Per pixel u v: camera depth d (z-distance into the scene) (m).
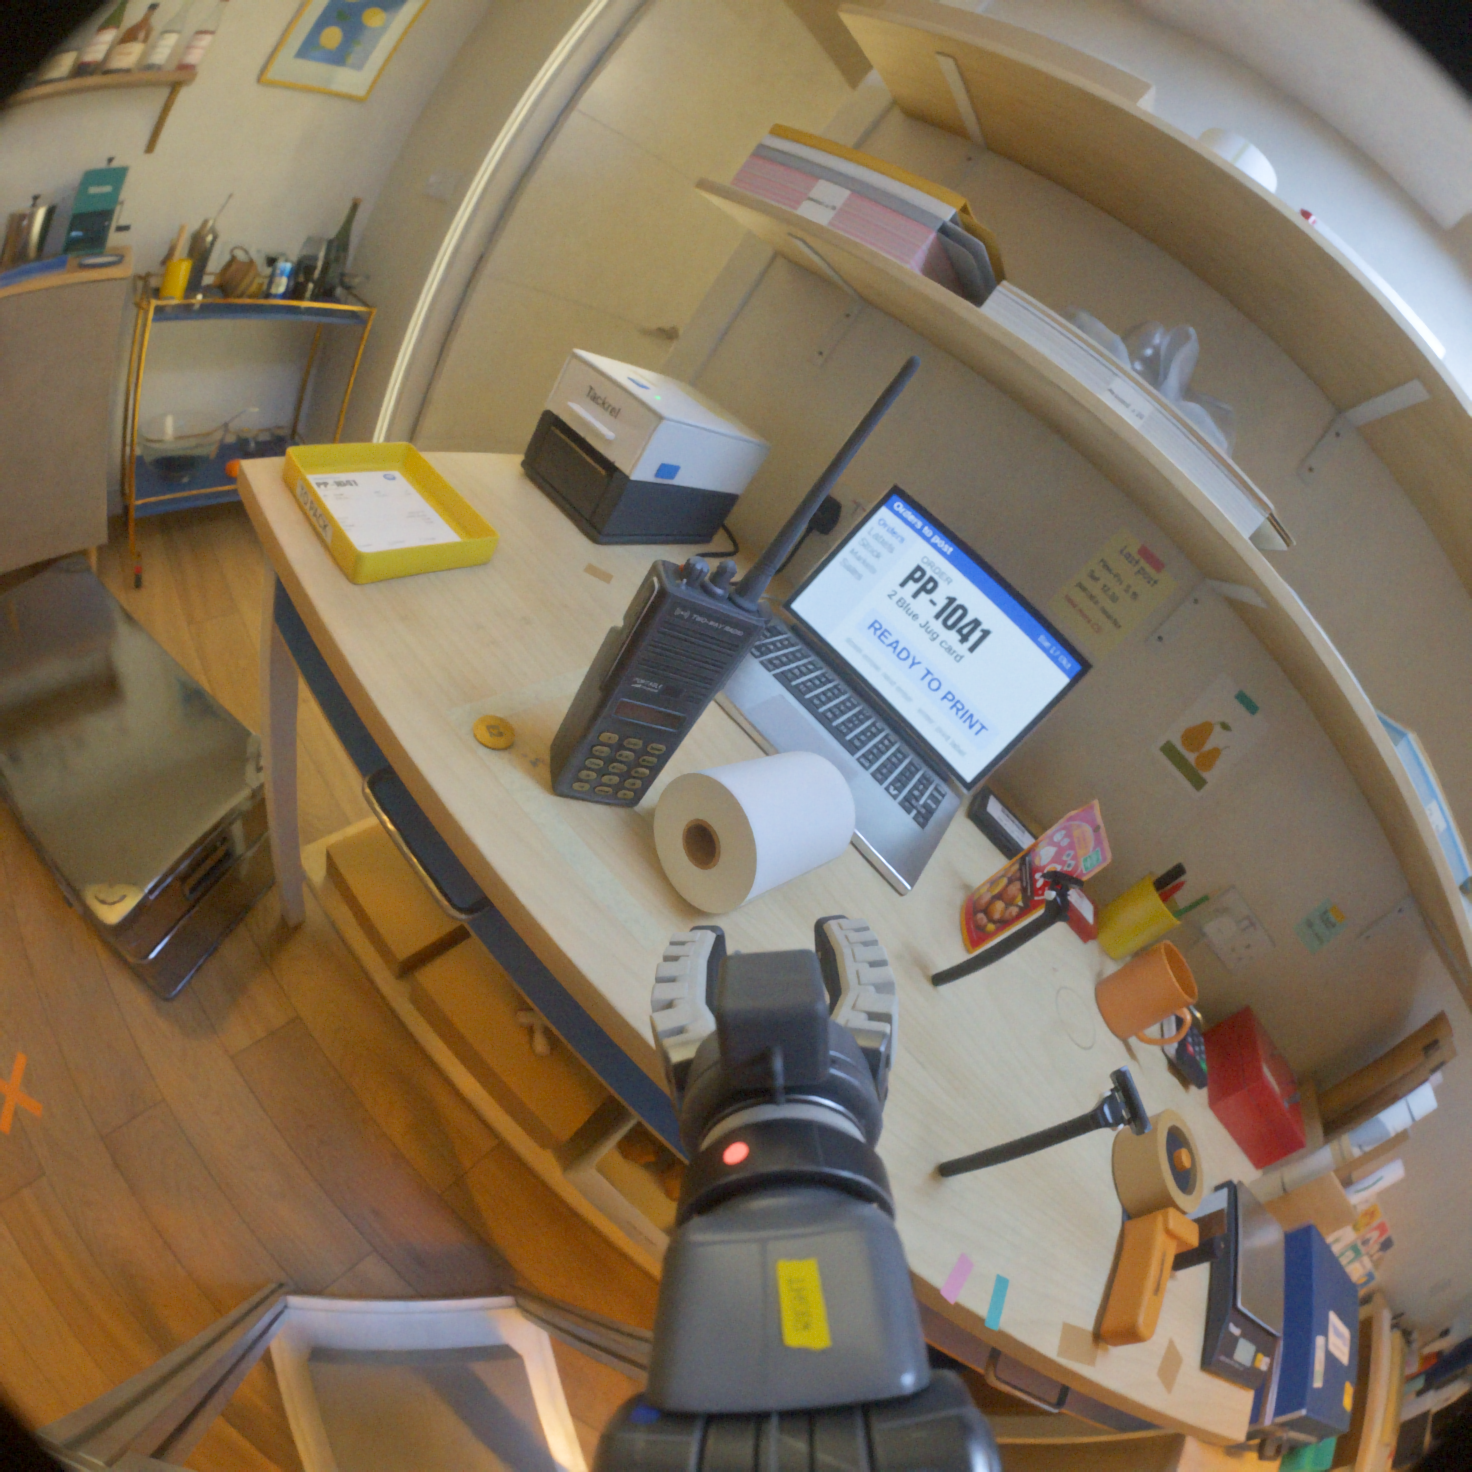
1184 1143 0.389
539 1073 0.740
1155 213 0.376
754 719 0.520
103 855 0.498
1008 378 0.526
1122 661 0.667
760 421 0.809
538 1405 0.475
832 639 0.686
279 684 0.545
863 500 0.769
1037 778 0.776
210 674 1.092
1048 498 0.651
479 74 0.747
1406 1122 0.305
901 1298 0.063
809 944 0.394
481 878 0.316
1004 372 0.512
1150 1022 0.500
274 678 0.533
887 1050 0.140
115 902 0.477
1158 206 0.359
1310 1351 0.207
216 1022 0.706
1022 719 0.619
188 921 0.656
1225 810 0.639
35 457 0.561
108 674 0.626
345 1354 0.382
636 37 0.671
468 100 0.795
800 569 0.860
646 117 0.918
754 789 0.332
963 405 0.662
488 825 0.319
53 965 0.523
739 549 0.833
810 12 0.772
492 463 0.618
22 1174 0.258
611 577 0.580
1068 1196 0.340
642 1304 0.775
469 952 0.806
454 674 0.379
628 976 0.305
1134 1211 0.344
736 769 0.348
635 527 0.627
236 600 1.260
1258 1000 0.661
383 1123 0.785
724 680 0.319
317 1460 0.229
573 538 0.594
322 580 0.359
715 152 1.128
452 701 0.363
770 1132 0.101
